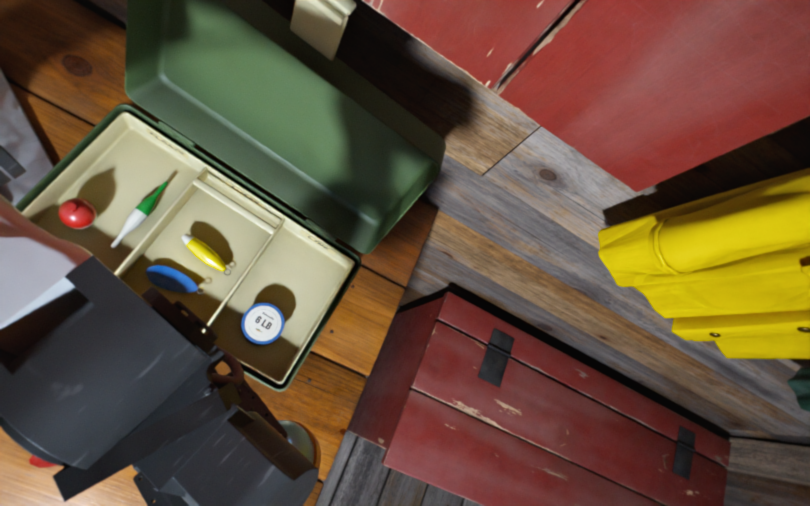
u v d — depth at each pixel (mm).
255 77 566
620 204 667
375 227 680
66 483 201
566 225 758
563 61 335
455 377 1100
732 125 327
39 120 638
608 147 391
